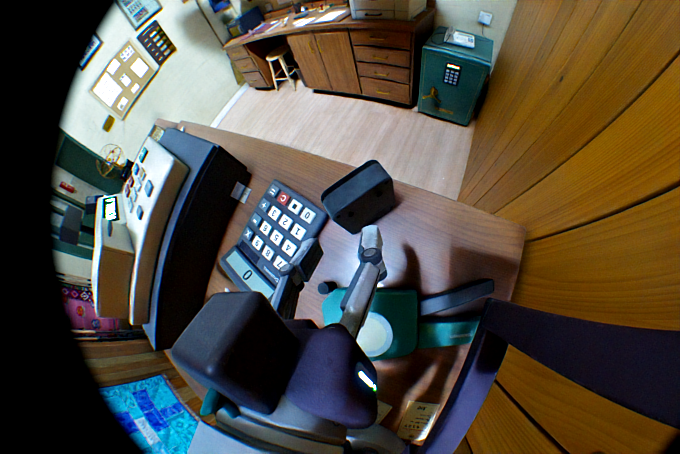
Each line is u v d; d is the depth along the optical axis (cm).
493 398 16.5
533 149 34.2
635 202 9.2
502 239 27.8
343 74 126.8
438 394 20.3
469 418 8.7
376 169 19.9
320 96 159.8
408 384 21.0
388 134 142.5
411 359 22.4
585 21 13.9
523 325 7.7
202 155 20.1
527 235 28.5
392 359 22.4
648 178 7.7
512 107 55.0
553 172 25.1
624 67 9.0
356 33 89.4
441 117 143.3
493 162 64.1
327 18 85.0
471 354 11.7
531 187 32.4
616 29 8.0
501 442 9.8
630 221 9.4
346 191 19.0
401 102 140.8
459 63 93.4
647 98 6.8
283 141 143.0
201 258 22.5
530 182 32.7
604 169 13.8
